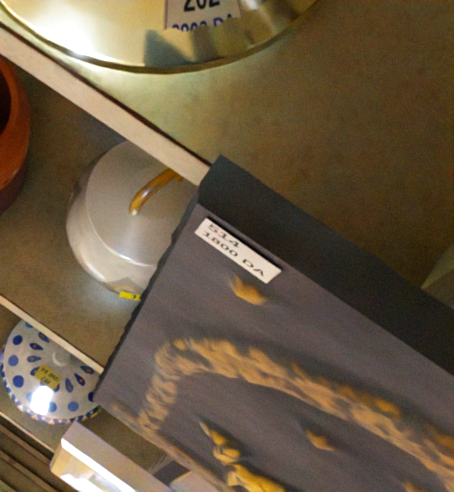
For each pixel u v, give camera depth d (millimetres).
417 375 253
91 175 613
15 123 598
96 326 663
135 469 668
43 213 678
